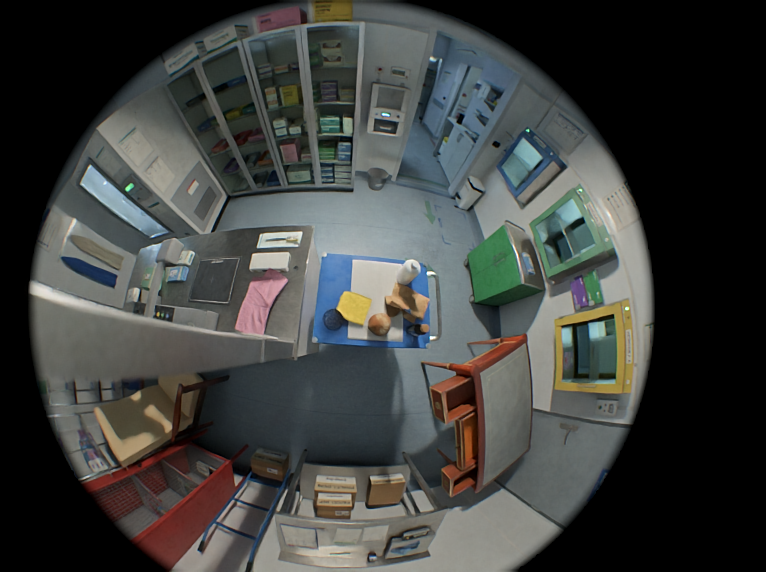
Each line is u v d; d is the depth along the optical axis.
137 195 0.683
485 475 0.599
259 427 1.377
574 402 0.405
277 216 1.876
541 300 0.928
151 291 0.382
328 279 0.794
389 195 1.958
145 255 0.803
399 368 1.515
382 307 0.766
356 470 1.104
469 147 1.287
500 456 0.625
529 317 1.073
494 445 0.655
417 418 1.404
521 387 0.734
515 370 0.763
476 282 1.479
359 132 1.348
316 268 1.055
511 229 0.970
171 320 0.611
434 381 1.481
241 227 1.854
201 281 0.738
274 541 0.467
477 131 1.204
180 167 0.928
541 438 0.585
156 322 0.114
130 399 0.652
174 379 0.999
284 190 1.970
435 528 0.443
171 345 0.133
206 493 0.553
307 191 1.967
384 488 0.946
